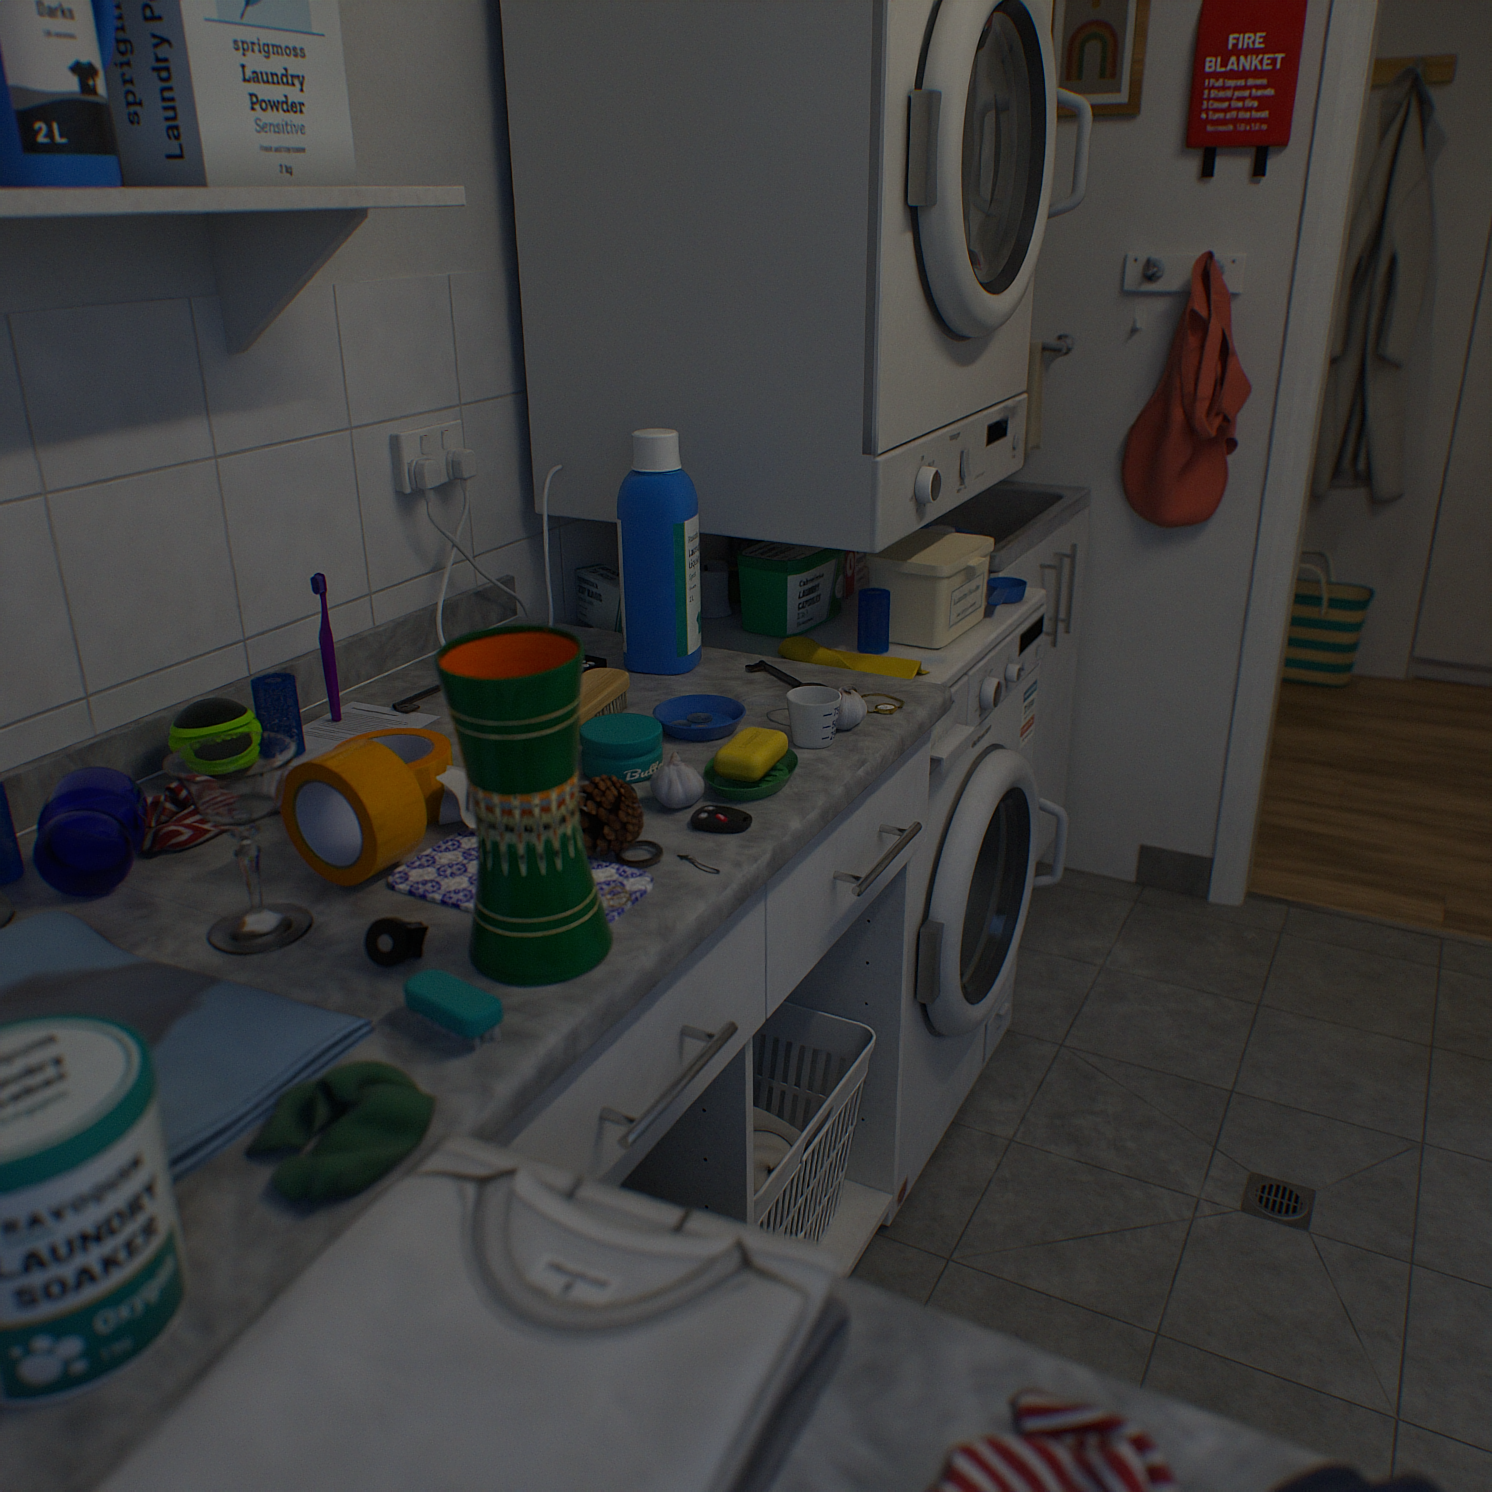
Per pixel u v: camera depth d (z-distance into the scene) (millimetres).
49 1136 627
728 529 1729
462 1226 719
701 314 1643
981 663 1923
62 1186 627
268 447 1464
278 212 1301
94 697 1324
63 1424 657
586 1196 748
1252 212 2467
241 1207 796
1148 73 2469
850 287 1543
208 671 1443
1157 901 2949
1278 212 2447
